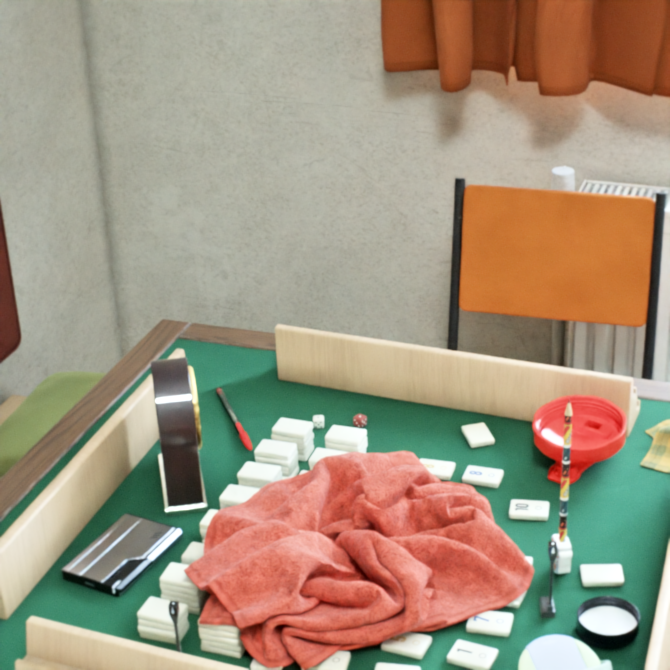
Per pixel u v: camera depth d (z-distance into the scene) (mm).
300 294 2589
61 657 1181
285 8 2344
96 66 2518
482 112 2309
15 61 2293
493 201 2086
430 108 2337
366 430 1590
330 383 1677
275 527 1302
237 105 2457
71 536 1412
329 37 2341
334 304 2573
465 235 2110
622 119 2232
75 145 2516
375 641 1239
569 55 2035
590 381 1538
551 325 2442
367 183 2440
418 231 2448
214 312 2672
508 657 1230
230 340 1798
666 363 2256
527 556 1363
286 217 2525
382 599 1223
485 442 1547
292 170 2478
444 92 2316
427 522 1349
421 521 1350
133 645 1154
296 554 1246
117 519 1449
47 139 2422
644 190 2223
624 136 2244
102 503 1471
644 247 2036
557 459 1459
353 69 2352
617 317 2071
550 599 1271
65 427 1617
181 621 1264
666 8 1968
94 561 1364
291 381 1698
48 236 2466
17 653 1259
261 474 1452
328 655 1220
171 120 2516
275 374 1718
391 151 2397
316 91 2394
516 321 2462
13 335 2283
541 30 2026
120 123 2555
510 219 2085
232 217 2564
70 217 2531
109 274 2700
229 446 1571
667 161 2238
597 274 2065
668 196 2219
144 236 2649
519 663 1176
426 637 1249
